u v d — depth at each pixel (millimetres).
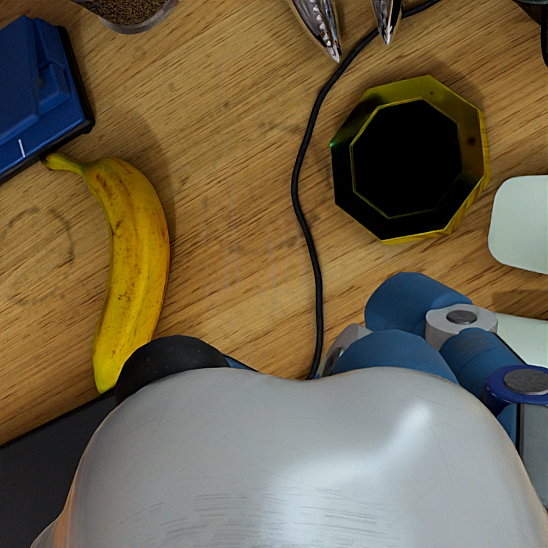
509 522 181
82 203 896
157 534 175
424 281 302
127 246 829
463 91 764
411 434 182
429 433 182
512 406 251
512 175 744
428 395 187
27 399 903
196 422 184
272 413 185
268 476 176
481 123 749
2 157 916
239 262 830
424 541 174
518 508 185
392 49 790
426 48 779
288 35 828
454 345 280
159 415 187
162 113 870
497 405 256
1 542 874
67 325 892
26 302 912
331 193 802
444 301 294
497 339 280
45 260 907
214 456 179
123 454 186
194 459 180
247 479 176
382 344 212
